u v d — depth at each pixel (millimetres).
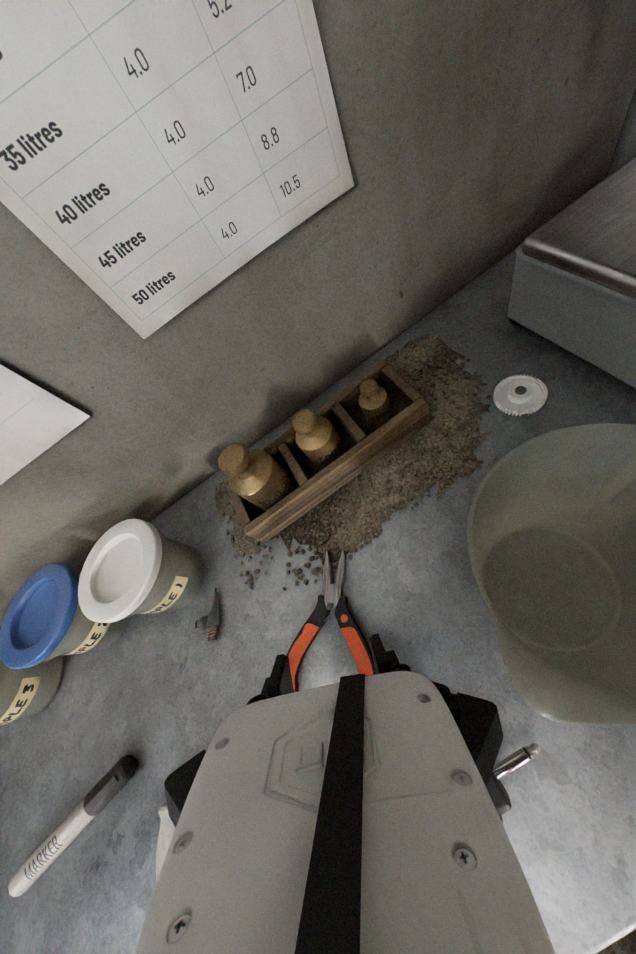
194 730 283
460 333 362
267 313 298
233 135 202
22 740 342
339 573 287
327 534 313
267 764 108
